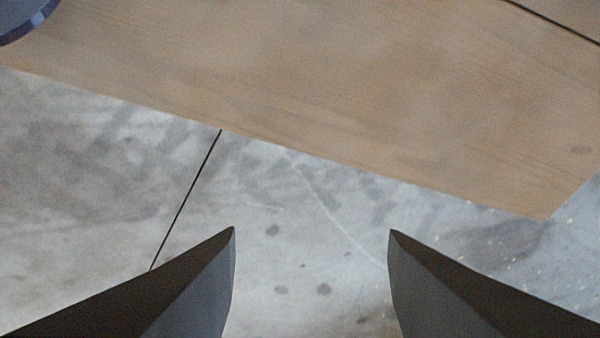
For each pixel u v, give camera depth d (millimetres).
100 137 1430
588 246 1971
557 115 441
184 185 1566
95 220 1611
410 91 410
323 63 386
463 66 401
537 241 1916
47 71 365
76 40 354
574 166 480
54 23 345
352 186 1644
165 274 130
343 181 1627
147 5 345
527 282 2065
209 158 1515
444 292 127
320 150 435
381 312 2072
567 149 466
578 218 1864
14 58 356
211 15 354
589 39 403
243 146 1503
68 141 1425
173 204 1606
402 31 378
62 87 1325
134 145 1458
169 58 370
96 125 1405
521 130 447
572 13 384
